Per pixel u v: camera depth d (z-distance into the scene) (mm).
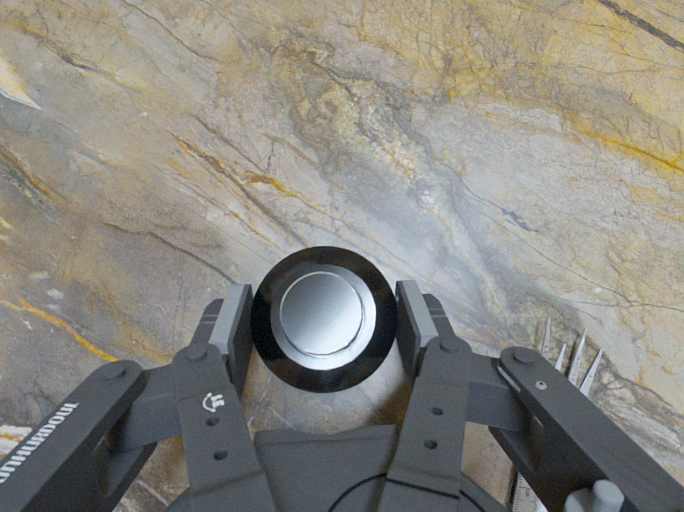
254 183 186
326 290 140
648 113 196
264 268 179
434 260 180
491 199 186
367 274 153
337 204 185
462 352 121
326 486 85
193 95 194
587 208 186
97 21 200
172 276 177
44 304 174
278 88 195
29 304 174
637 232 184
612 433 96
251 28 201
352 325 138
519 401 117
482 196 186
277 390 169
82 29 199
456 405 96
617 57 201
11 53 196
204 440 86
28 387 168
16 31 199
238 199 184
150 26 200
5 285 175
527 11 205
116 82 194
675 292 179
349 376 147
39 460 88
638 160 191
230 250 180
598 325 176
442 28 203
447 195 186
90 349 171
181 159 188
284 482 85
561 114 195
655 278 180
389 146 190
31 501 81
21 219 181
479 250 182
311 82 196
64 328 172
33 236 180
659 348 175
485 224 184
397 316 154
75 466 91
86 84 194
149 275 177
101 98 193
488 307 177
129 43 198
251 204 184
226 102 193
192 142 189
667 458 166
